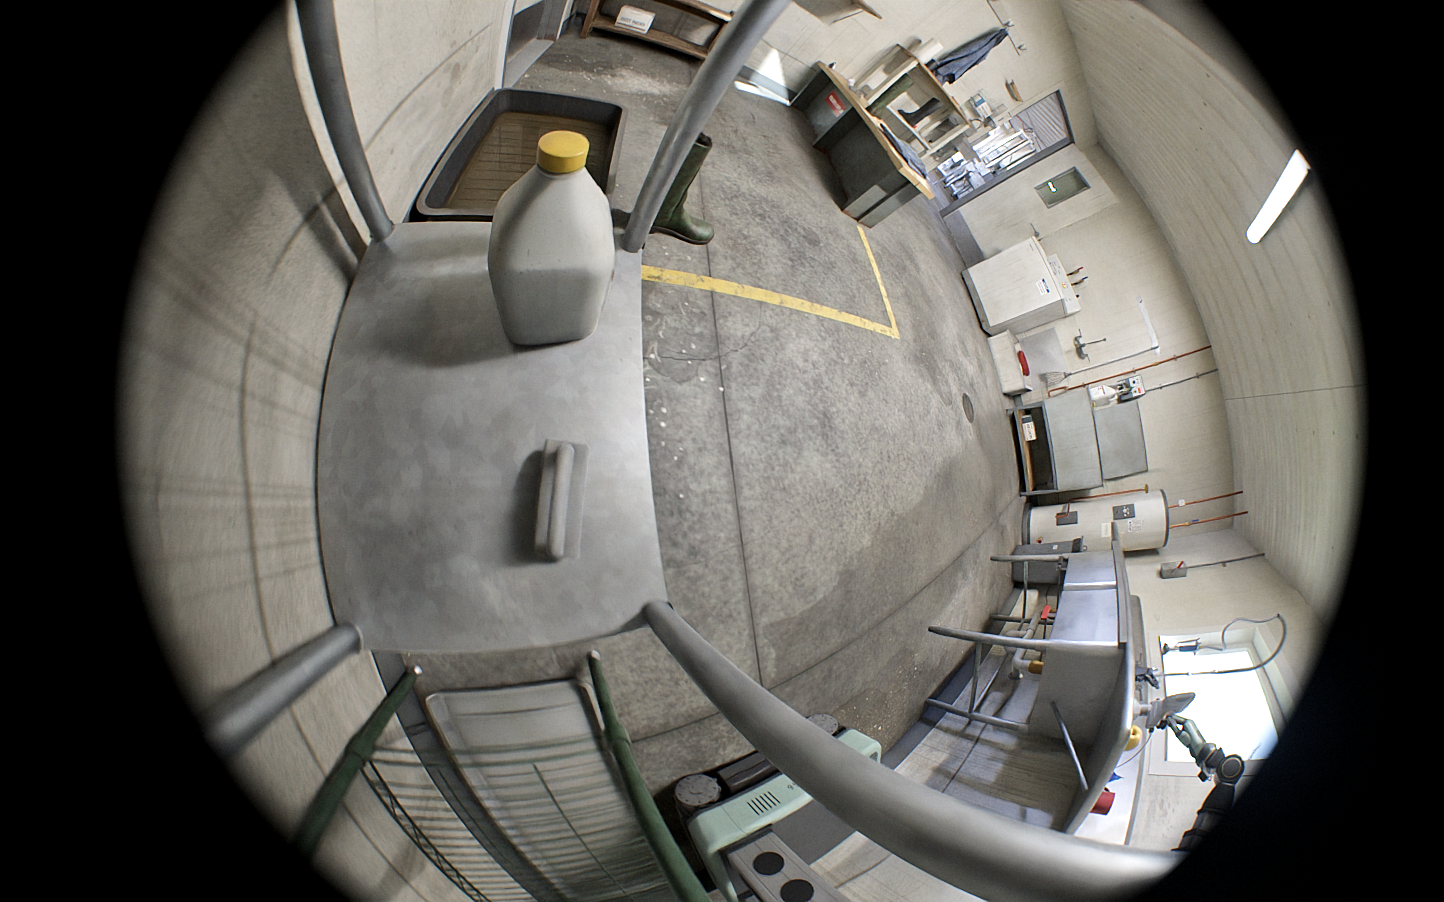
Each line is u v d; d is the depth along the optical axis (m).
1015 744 0.589
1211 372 0.815
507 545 0.332
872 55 1.252
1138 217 1.189
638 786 0.194
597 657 0.516
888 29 1.002
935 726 0.922
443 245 0.335
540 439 0.387
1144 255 1.264
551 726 0.412
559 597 0.349
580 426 0.420
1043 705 0.566
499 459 0.351
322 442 0.199
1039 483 2.455
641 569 0.419
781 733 0.144
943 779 0.593
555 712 0.430
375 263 0.264
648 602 0.410
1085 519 1.747
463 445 0.327
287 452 0.148
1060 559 1.146
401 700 0.211
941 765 0.672
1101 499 1.739
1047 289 1.892
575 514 0.359
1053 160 1.698
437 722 0.262
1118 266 1.556
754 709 0.174
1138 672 0.285
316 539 0.182
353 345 0.242
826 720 0.693
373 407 0.257
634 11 0.792
